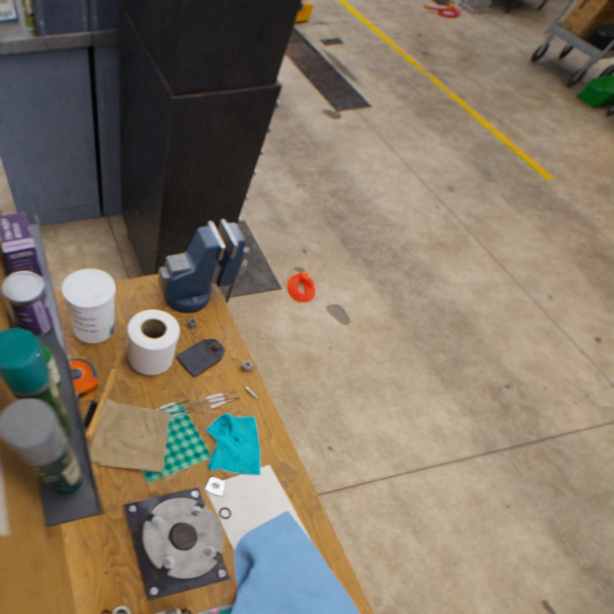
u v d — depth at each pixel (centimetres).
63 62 161.8
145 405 79.6
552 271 220.3
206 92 109.7
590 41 294.8
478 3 366.3
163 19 104.0
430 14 369.6
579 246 229.6
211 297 92.7
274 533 68.3
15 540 31.0
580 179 258.2
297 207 243.1
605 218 240.9
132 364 82.3
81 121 184.3
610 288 214.9
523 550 152.6
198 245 77.9
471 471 166.9
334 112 292.0
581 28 296.8
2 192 247.2
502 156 269.0
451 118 289.7
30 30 153.9
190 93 109.4
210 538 57.3
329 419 177.5
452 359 192.8
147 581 63.7
